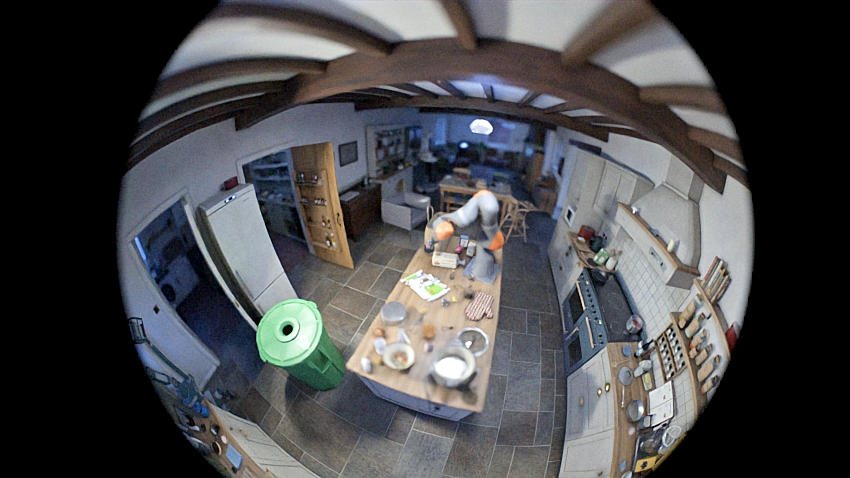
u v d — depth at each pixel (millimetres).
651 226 1063
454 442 1171
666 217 873
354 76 813
